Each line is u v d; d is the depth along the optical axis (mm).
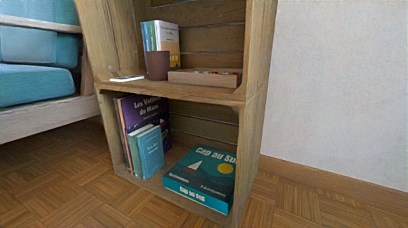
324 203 522
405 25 390
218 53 617
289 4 473
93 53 519
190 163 620
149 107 649
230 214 471
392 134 454
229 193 483
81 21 480
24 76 602
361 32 423
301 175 593
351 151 509
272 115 590
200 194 493
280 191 567
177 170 584
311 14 457
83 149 845
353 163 516
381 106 447
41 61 739
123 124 571
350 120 486
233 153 704
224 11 550
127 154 619
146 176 612
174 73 451
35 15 719
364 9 410
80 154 803
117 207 521
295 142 580
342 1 423
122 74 603
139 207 519
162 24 540
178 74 446
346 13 425
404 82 416
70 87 722
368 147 486
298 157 590
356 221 470
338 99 485
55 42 677
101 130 1053
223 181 529
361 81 450
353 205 517
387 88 432
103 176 654
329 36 453
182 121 788
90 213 504
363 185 512
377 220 475
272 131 608
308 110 530
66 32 674
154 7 688
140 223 470
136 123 604
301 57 497
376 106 451
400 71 413
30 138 973
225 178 542
